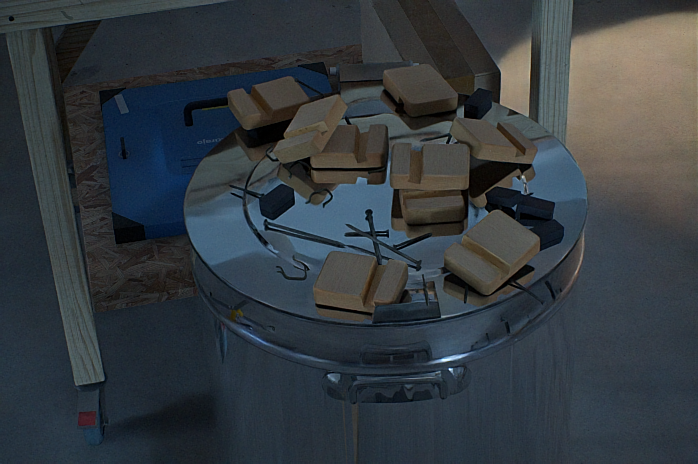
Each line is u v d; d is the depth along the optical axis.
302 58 2.767
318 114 1.818
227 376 1.781
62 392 2.453
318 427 1.715
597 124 2.993
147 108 2.593
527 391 1.742
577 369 2.447
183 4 1.954
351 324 1.604
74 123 2.628
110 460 2.330
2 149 3.008
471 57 2.360
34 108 2.018
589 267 2.648
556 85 2.175
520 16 3.335
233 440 1.848
